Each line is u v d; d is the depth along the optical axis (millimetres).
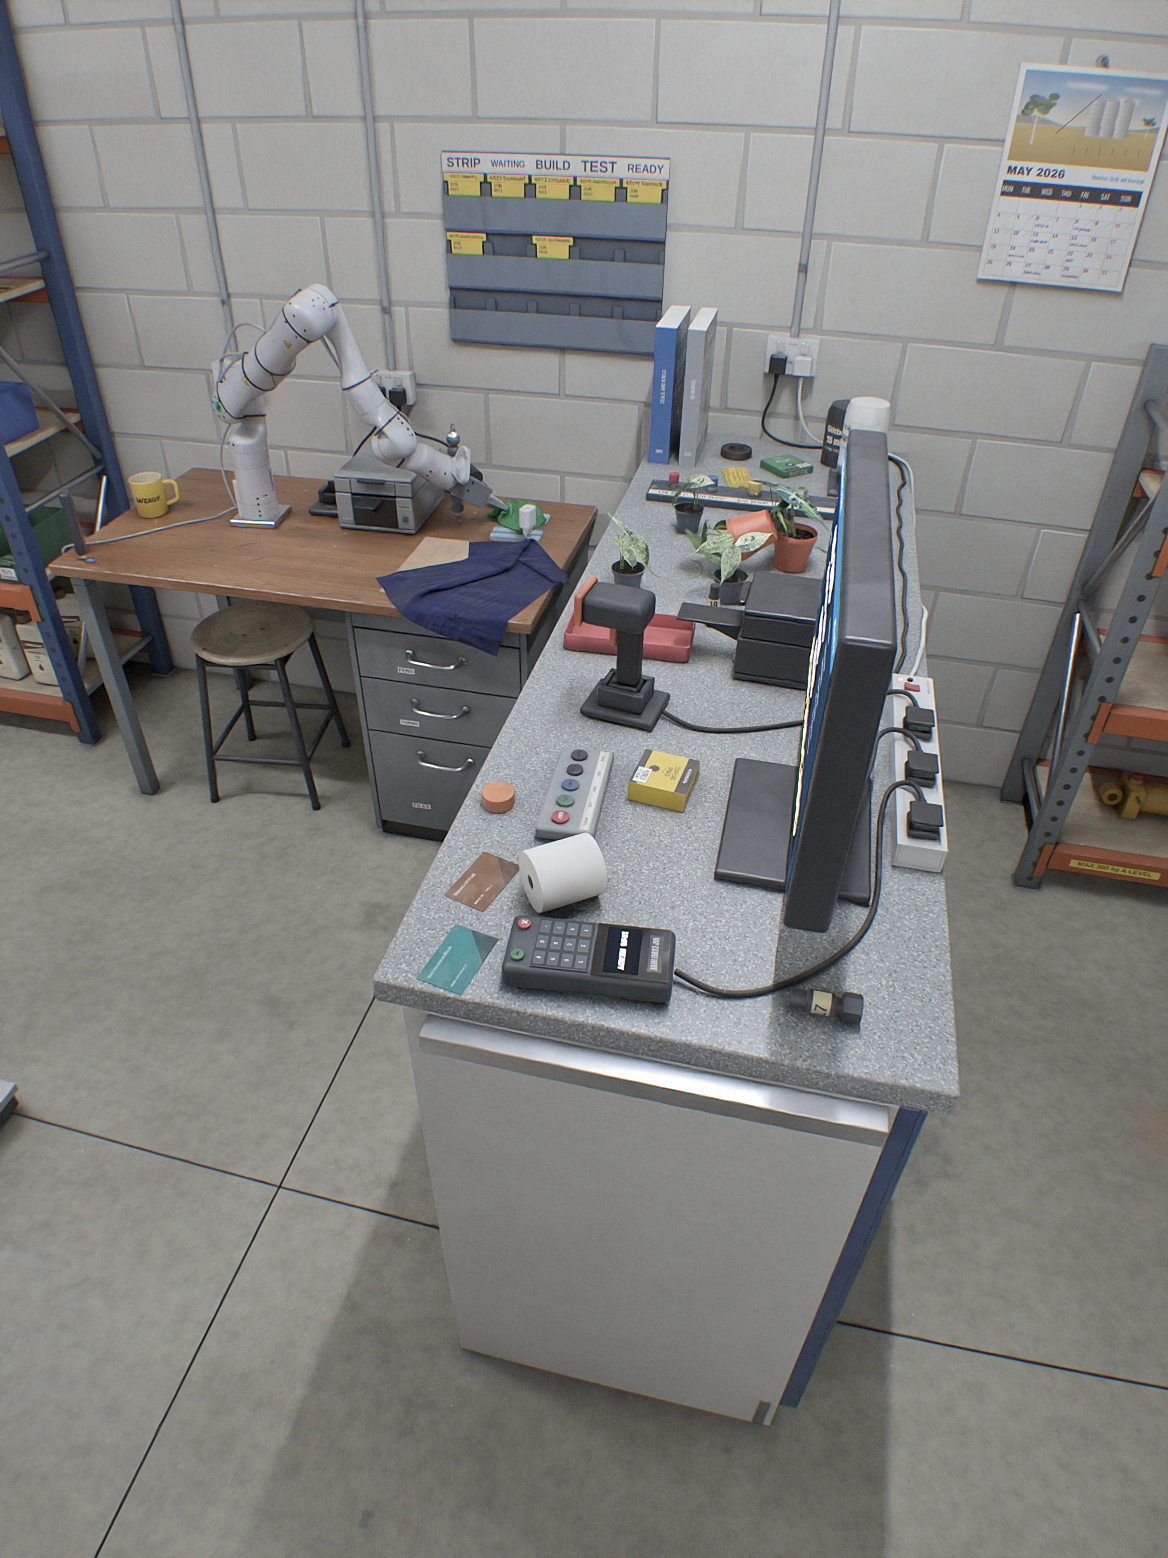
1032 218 1938
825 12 1822
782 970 1035
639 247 2159
